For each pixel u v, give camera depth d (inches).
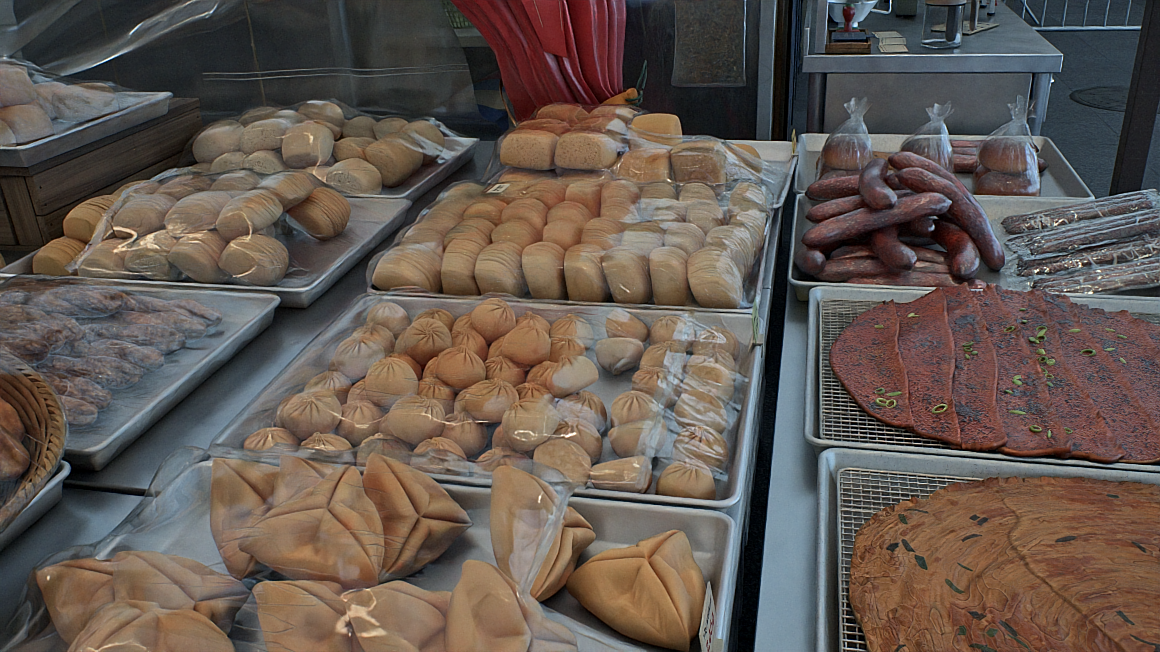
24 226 65.76
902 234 63.17
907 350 47.94
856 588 33.00
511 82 85.82
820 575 33.42
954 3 83.80
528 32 80.55
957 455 39.79
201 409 45.35
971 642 30.34
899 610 31.81
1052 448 38.97
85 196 68.80
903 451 40.28
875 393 44.71
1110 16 295.30
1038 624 30.89
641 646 30.12
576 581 31.33
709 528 33.77
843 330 50.70
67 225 61.02
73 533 37.05
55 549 36.19
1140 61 78.39
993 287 53.11
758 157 71.07
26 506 33.29
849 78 86.09
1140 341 47.20
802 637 32.95
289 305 55.31
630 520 34.41
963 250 56.09
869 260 58.65
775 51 90.04
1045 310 50.37
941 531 35.35
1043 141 81.24
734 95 133.06
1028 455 38.92
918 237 63.04
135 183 65.60
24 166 62.73
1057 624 30.85
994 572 33.20
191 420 44.46
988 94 84.00
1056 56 81.31
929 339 48.71
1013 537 34.81
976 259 55.32
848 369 46.99
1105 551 33.89
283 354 50.18
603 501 34.65
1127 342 47.37
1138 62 78.87
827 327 54.03
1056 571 33.06
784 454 43.05
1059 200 66.91
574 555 33.04
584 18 79.92
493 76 122.85
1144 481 37.74
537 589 30.15
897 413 42.80
